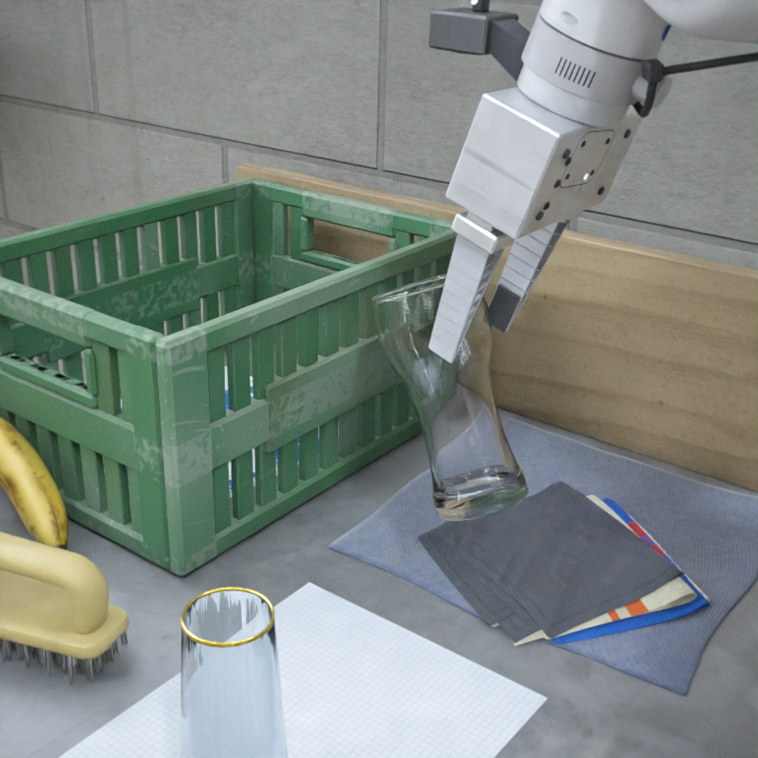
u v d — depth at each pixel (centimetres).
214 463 80.4
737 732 67.9
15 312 83.0
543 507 89.0
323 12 118.5
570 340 103.1
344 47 118.3
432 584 81.7
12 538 71.4
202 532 81.4
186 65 134.2
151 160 144.0
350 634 76.0
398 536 87.8
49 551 70.0
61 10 145.4
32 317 81.8
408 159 117.9
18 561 69.5
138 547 83.2
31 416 86.7
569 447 103.0
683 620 78.3
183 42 133.2
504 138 61.3
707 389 95.9
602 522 86.3
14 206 167.2
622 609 78.0
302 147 126.8
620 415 102.3
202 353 75.9
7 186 166.6
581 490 95.7
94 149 150.6
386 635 76.0
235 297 120.0
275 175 119.8
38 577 69.1
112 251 103.8
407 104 115.6
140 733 66.5
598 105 61.5
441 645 75.2
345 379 91.3
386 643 75.2
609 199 104.7
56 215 161.2
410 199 110.7
